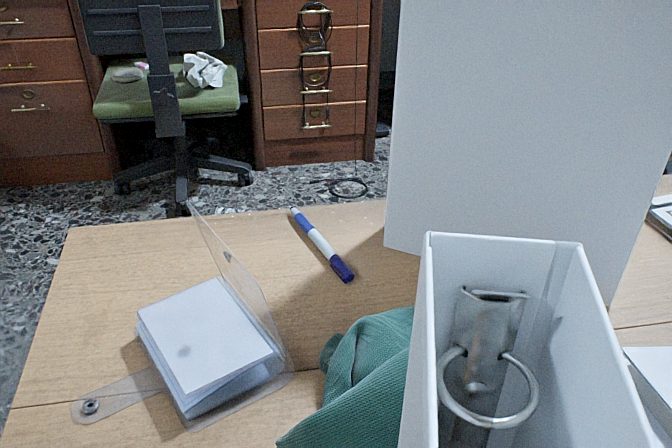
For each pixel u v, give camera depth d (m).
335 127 2.275
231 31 2.671
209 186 2.214
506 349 0.183
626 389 0.124
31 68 1.913
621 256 0.537
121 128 2.308
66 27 1.892
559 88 0.479
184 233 0.664
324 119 2.247
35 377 0.495
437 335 0.190
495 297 0.168
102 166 2.209
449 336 0.189
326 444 0.376
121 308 0.564
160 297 0.578
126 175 2.091
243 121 2.675
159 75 1.741
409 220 0.612
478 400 0.195
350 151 2.364
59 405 0.472
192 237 0.658
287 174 2.294
